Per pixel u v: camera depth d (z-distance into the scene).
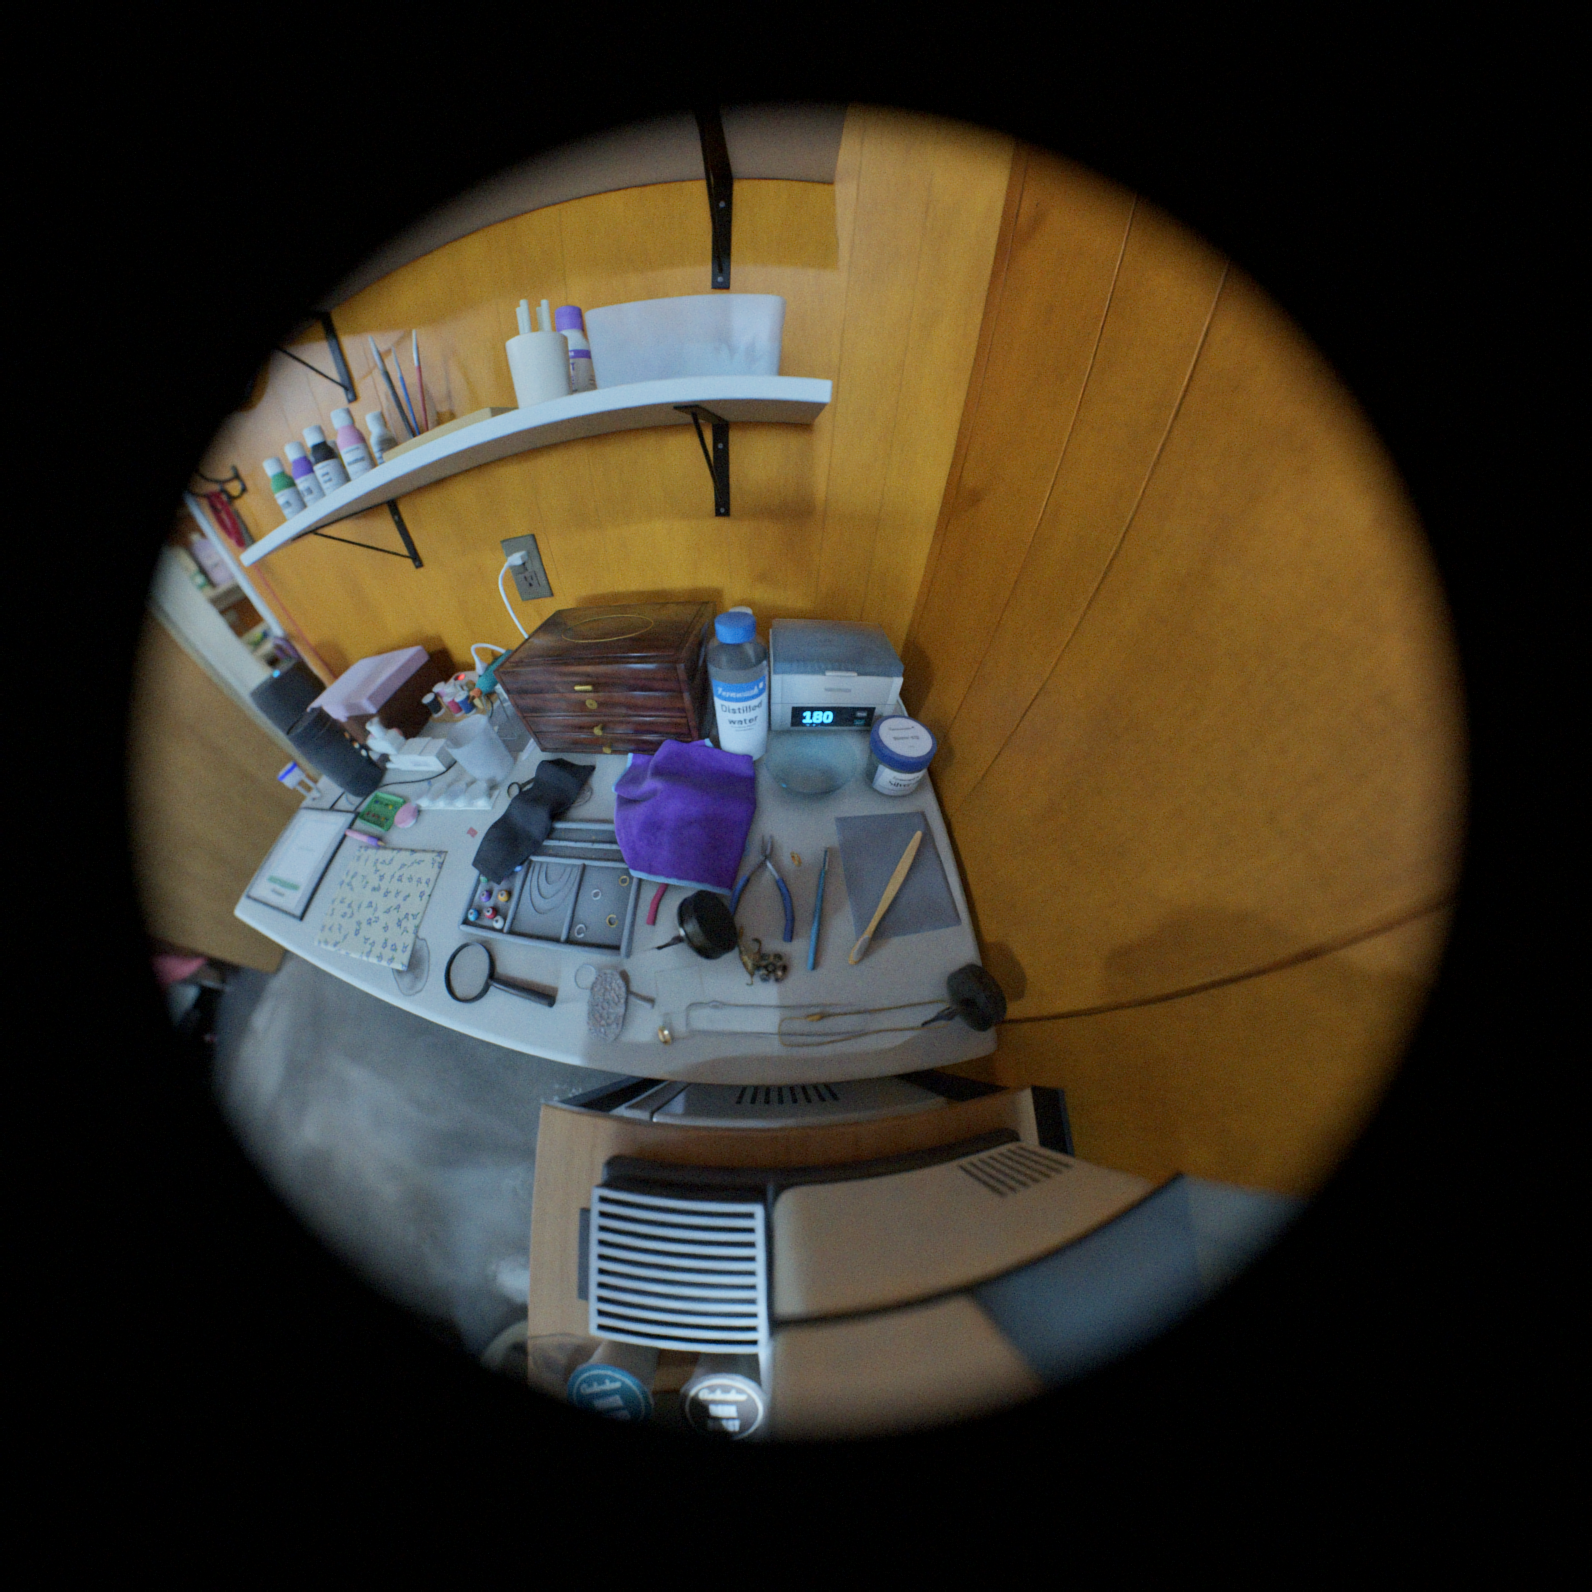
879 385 0.277
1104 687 0.188
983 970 0.248
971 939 0.316
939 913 0.332
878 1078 0.374
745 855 0.364
